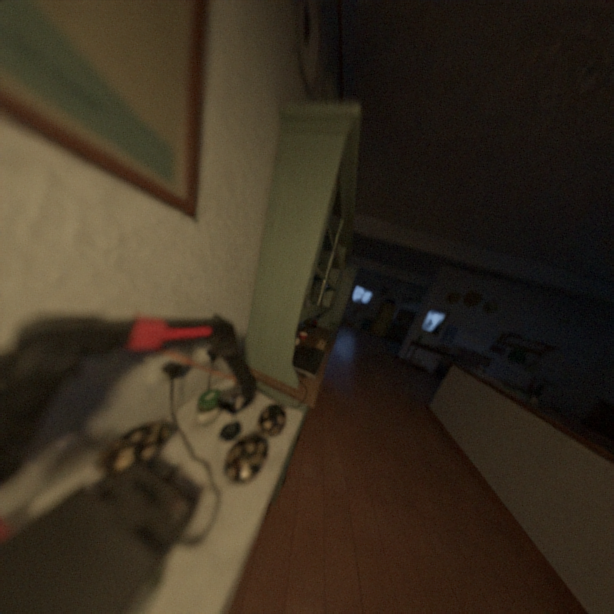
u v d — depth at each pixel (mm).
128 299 319
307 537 794
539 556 939
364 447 1389
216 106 357
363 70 978
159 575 230
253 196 542
